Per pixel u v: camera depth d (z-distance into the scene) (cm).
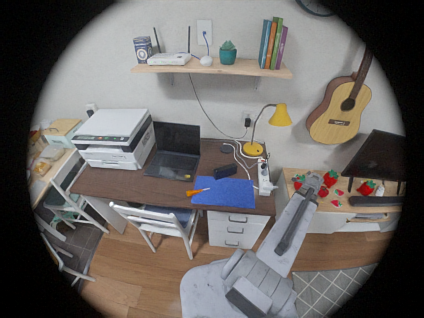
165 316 103.2
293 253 42.2
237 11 69.4
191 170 99.8
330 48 75.0
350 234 144.2
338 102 86.0
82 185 91.8
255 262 38.5
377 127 103.0
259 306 31.6
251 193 89.9
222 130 120.3
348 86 78.8
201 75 93.7
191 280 50.2
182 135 101.9
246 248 131.8
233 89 98.0
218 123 116.4
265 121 111.6
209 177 97.2
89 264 123.3
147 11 71.0
